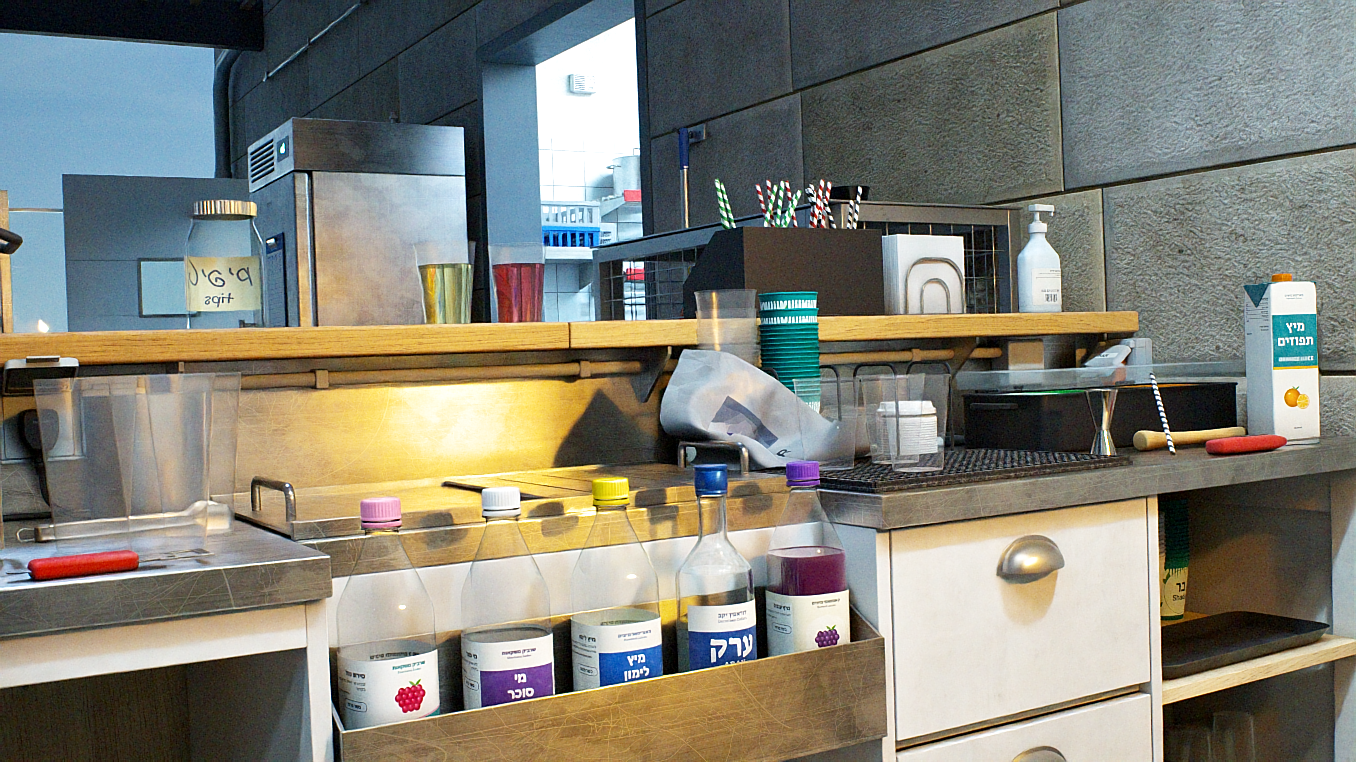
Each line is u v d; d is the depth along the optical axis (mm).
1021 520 1493
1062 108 2382
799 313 1739
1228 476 1659
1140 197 2244
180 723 1542
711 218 3397
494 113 4630
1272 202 2029
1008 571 1468
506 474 1652
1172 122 2180
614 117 5803
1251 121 2053
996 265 2541
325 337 1529
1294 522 1956
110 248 6750
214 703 1412
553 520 1294
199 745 1496
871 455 1713
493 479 1597
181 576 1018
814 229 1939
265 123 7173
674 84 3524
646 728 1228
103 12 6718
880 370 2060
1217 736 2086
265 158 4630
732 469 1634
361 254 4439
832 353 1985
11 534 1297
